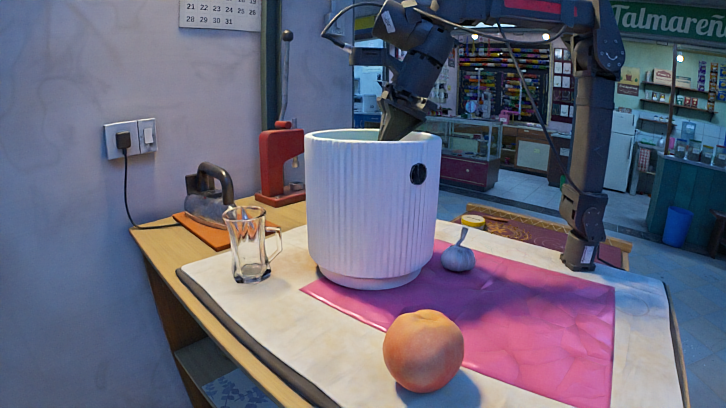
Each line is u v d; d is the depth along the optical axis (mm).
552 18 385
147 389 846
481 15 399
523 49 5108
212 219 708
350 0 1122
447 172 4427
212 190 756
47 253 590
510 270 520
